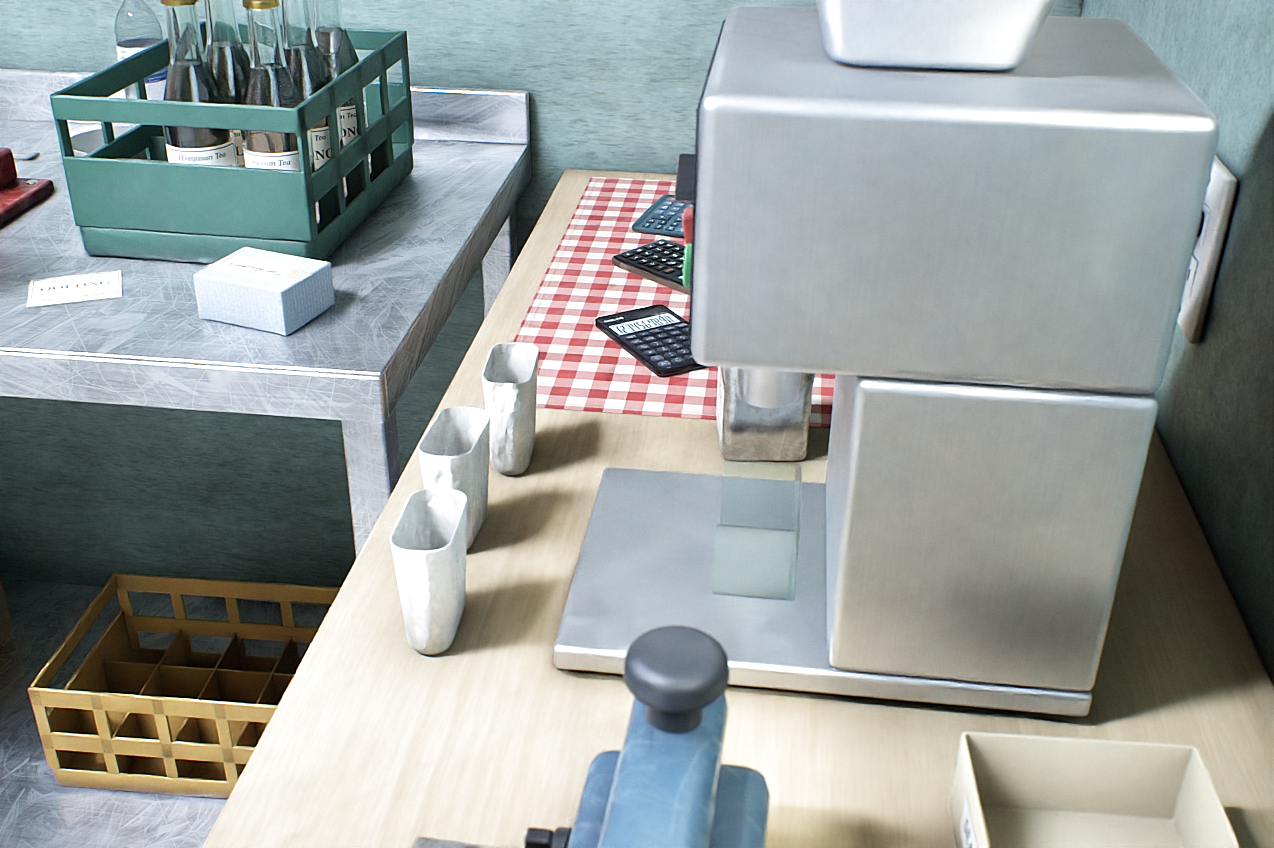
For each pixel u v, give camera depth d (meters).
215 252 1.180
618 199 1.440
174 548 1.890
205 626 1.695
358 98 1.241
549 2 1.451
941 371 0.619
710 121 0.577
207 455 1.804
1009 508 0.649
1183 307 0.933
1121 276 0.585
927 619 0.687
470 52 1.490
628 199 1.440
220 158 1.163
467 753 0.687
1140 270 0.583
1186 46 1.002
